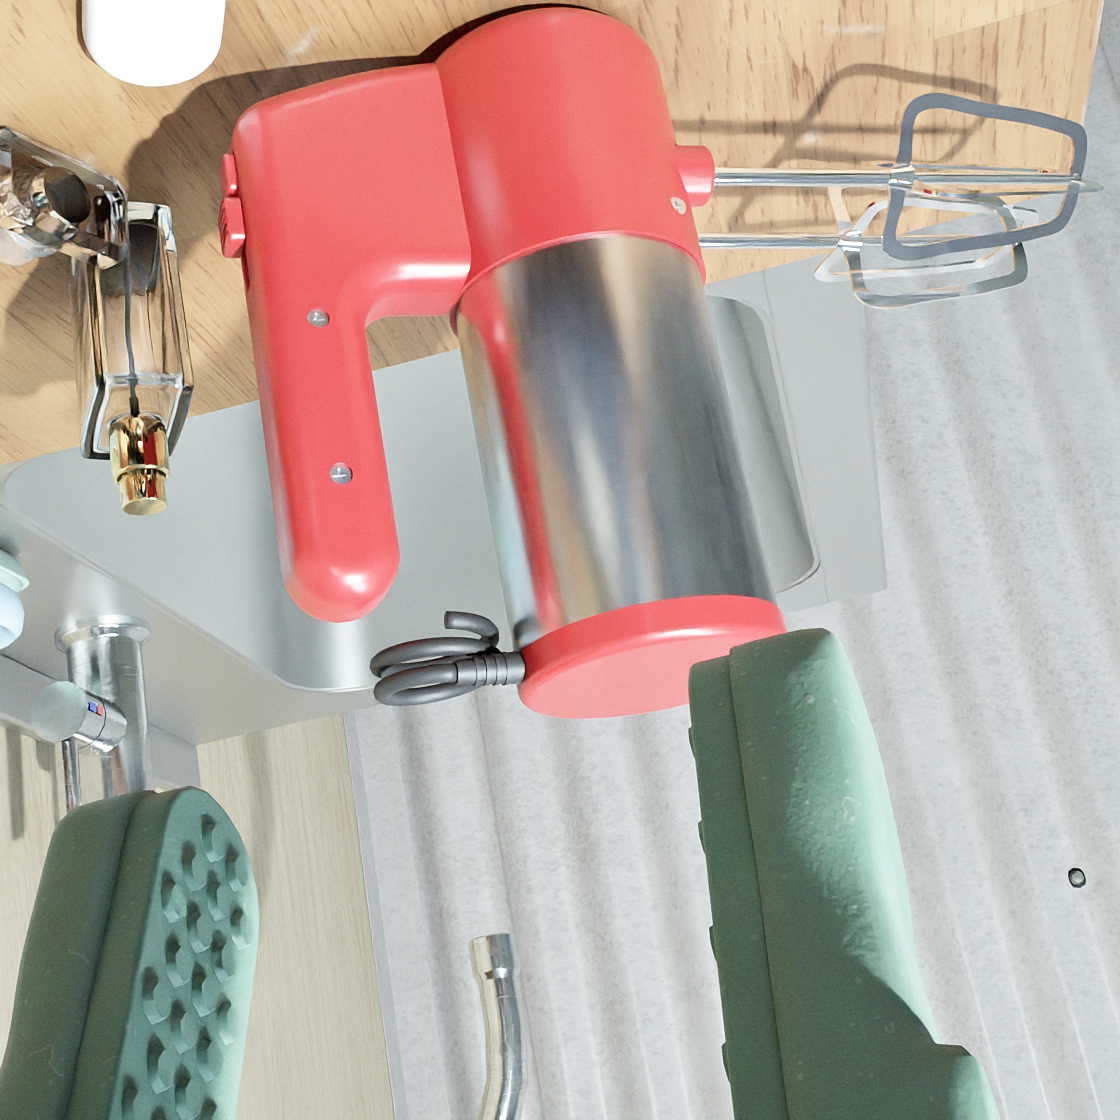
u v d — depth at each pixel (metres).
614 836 1.639
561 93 0.458
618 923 1.609
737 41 0.507
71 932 0.124
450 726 1.715
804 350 0.788
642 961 1.600
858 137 0.568
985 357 1.699
